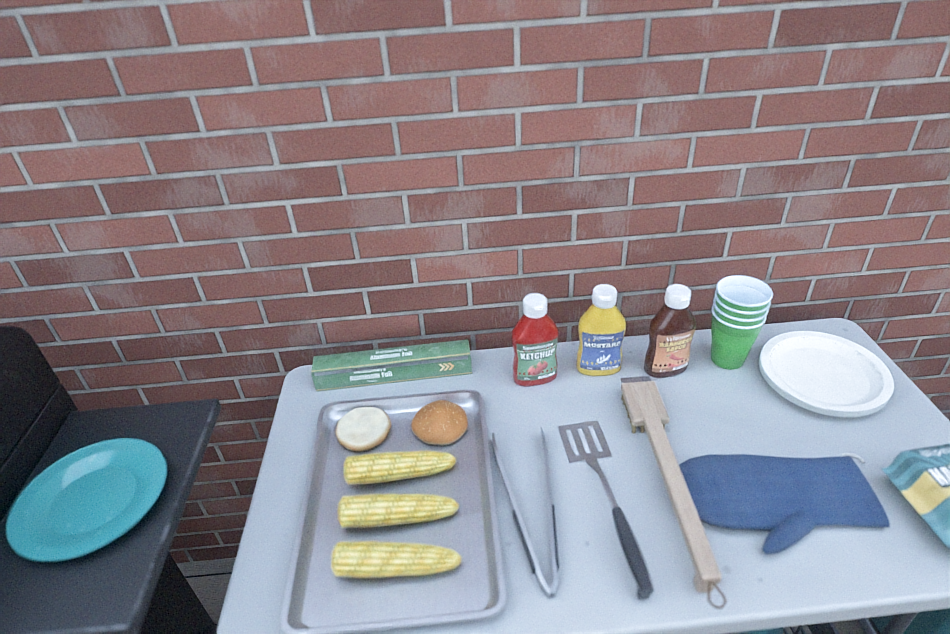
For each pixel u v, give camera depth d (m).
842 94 1.063
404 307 1.258
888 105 1.081
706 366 1.201
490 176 1.101
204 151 1.032
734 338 1.129
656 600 0.828
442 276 1.221
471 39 0.961
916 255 1.285
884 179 1.170
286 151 1.044
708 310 1.328
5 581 0.766
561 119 1.049
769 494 0.923
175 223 1.106
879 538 0.884
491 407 1.139
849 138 1.113
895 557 0.859
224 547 1.695
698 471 0.967
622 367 1.211
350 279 1.207
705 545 0.837
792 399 1.090
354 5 0.919
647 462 1.018
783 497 0.919
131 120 0.992
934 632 1.277
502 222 1.159
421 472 0.995
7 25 0.896
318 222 1.128
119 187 1.057
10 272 1.137
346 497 0.927
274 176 1.069
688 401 1.126
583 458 1.029
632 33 0.975
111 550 0.796
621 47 0.986
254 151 1.039
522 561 0.884
